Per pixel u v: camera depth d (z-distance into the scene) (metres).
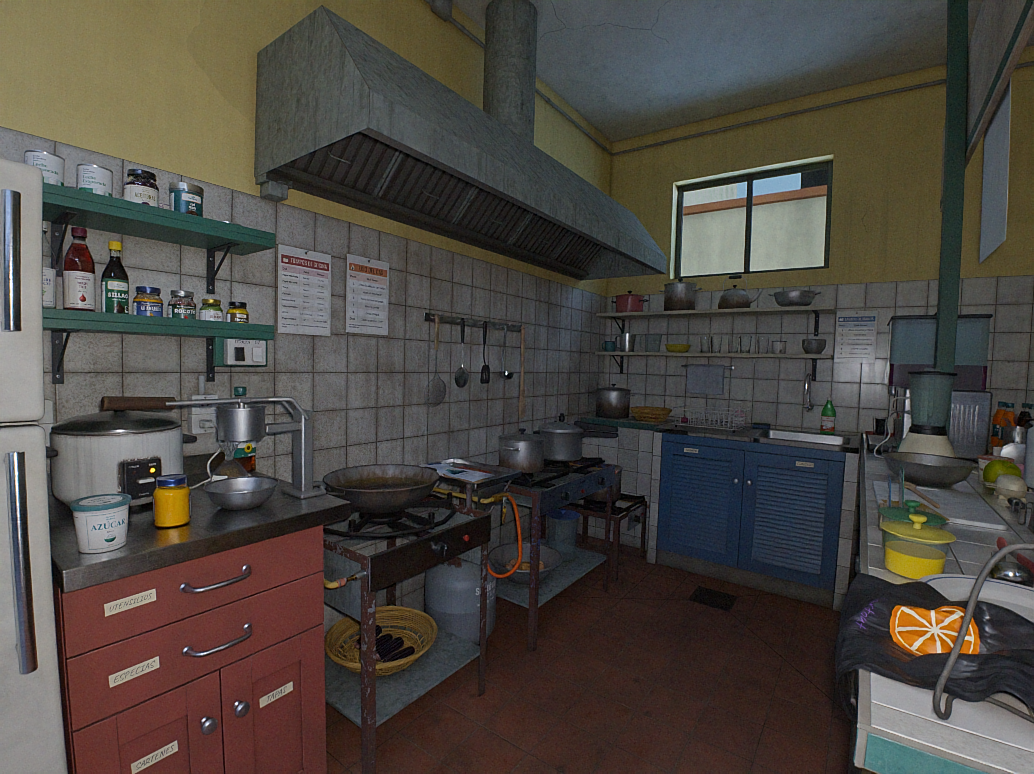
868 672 0.560
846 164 2.856
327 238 1.842
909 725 0.469
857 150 2.820
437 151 1.443
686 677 1.936
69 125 1.208
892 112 2.710
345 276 1.917
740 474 2.761
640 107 3.205
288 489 1.320
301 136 1.429
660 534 3.049
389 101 1.290
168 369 1.436
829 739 1.596
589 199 2.417
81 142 1.231
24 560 0.685
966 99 1.807
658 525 3.056
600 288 3.721
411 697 1.522
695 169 3.384
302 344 1.786
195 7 1.421
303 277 1.762
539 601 2.145
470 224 2.390
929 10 2.169
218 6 1.472
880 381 2.795
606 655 2.080
